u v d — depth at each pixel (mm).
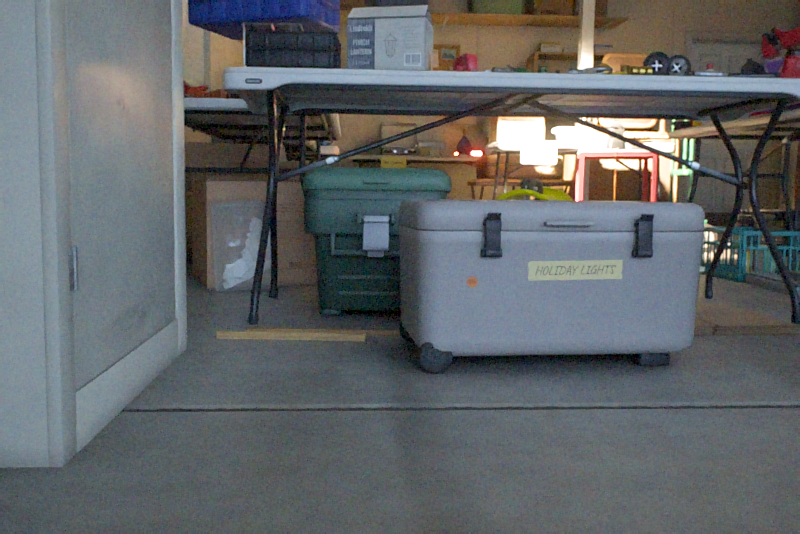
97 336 1290
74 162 1178
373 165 8331
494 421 1392
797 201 6492
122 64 1422
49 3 1080
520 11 7889
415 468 1151
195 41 4885
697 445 1271
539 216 1728
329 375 1724
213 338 2136
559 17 7862
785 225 5176
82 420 1221
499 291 1738
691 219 1770
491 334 1748
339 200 2464
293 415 1414
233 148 3780
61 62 1124
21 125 1092
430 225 1706
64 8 1135
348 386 1629
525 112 3012
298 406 1485
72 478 1095
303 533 928
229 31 2707
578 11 8016
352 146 8299
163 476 1107
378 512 991
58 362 1125
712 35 8408
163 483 1081
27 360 1122
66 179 1146
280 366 1806
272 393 1565
